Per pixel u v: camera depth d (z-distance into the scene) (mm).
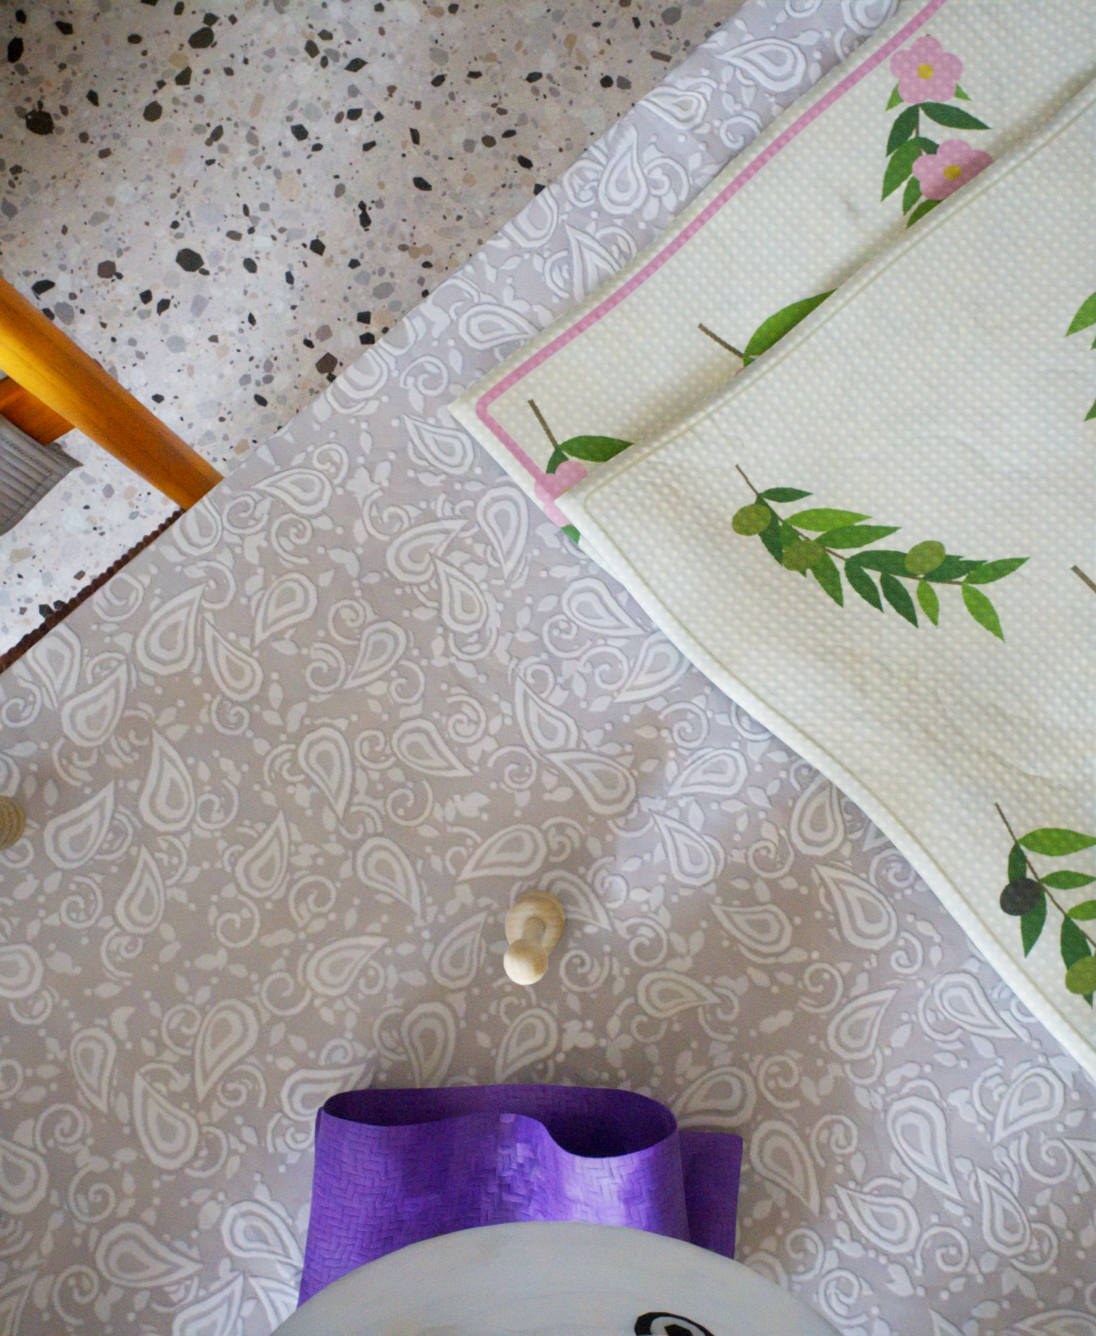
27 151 1283
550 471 442
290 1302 420
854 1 465
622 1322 106
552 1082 426
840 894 431
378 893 434
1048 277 444
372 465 450
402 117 1280
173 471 712
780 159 453
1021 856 418
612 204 458
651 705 439
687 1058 426
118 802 439
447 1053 428
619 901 432
